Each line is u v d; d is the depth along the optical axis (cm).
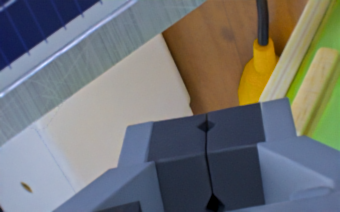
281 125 11.3
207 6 39.7
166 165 11.2
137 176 10.8
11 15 19.5
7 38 19.7
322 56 25.7
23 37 19.9
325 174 9.4
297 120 24.1
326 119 24.8
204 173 11.2
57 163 37.6
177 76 44.3
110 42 21.0
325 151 10.1
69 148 37.4
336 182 9.2
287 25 37.2
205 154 11.2
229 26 39.8
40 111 21.0
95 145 38.9
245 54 40.7
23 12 19.6
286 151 10.4
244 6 38.1
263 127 11.4
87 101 38.1
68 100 37.0
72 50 20.6
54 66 20.5
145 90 41.9
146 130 12.2
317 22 27.7
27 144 38.1
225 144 11.2
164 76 43.2
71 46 20.5
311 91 24.7
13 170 41.8
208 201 11.7
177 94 44.4
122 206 8.2
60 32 20.4
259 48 36.8
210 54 42.4
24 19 19.7
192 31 41.9
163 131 12.0
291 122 11.3
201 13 40.4
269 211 7.6
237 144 11.1
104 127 39.4
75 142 37.7
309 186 9.8
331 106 25.2
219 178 11.2
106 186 10.6
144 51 41.5
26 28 19.9
